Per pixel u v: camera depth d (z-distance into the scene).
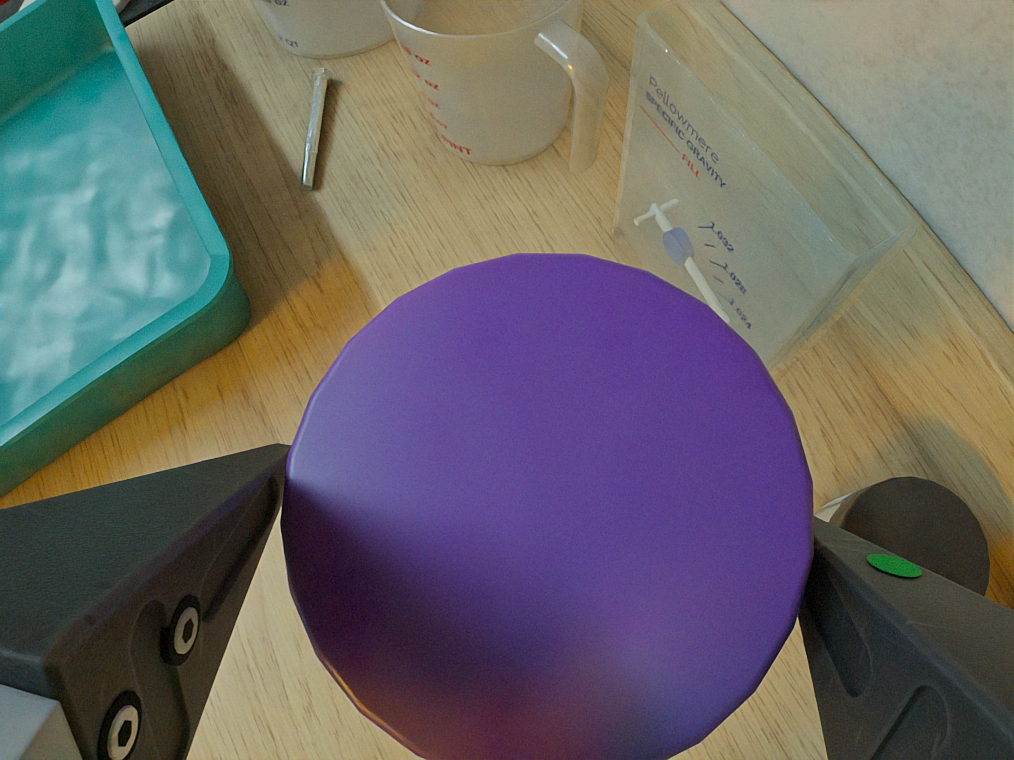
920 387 0.277
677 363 0.088
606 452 0.087
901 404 0.297
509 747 0.080
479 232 0.354
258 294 0.354
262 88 0.403
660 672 0.079
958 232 0.240
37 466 0.322
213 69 0.414
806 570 0.080
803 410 0.308
